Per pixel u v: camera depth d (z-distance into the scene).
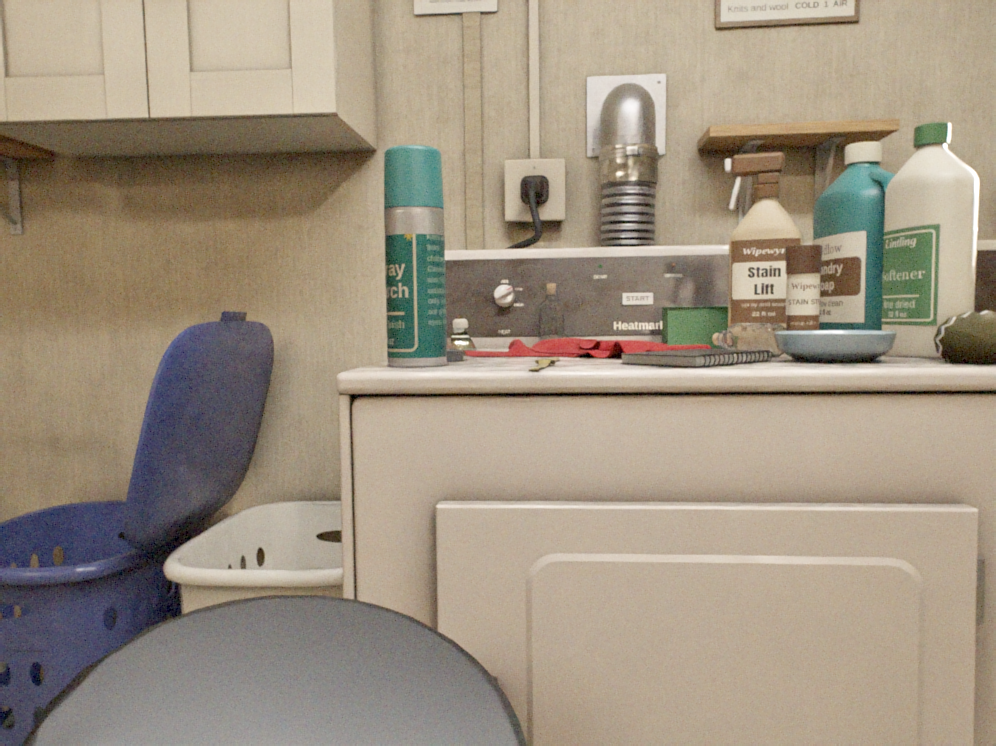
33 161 1.685
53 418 1.724
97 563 1.272
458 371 0.794
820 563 0.751
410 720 0.217
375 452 0.803
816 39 1.548
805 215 1.573
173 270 1.679
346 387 0.797
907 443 0.763
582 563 0.768
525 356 1.037
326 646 0.238
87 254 1.691
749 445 0.774
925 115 1.543
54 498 1.737
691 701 0.770
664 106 1.573
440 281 0.872
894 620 0.749
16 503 1.744
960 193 0.871
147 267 1.683
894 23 1.535
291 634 0.241
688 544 0.762
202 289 1.678
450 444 0.797
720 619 0.762
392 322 0.869
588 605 0.771
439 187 0.868
